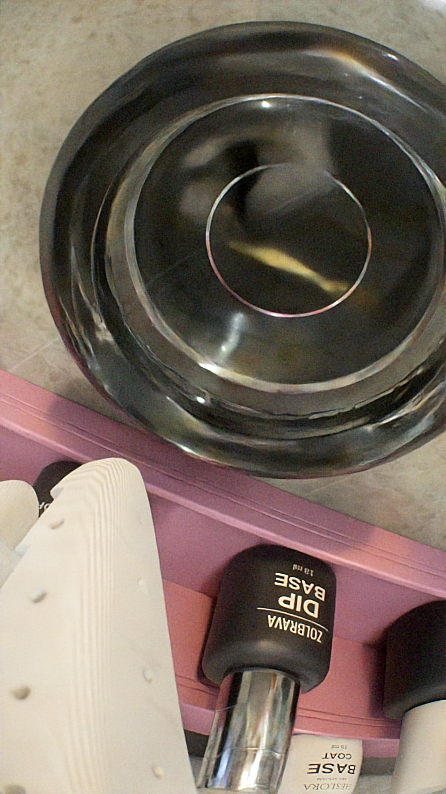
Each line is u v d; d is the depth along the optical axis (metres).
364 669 0.158
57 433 0.132
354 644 0.166
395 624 0.154
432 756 0.100
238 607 0.128
